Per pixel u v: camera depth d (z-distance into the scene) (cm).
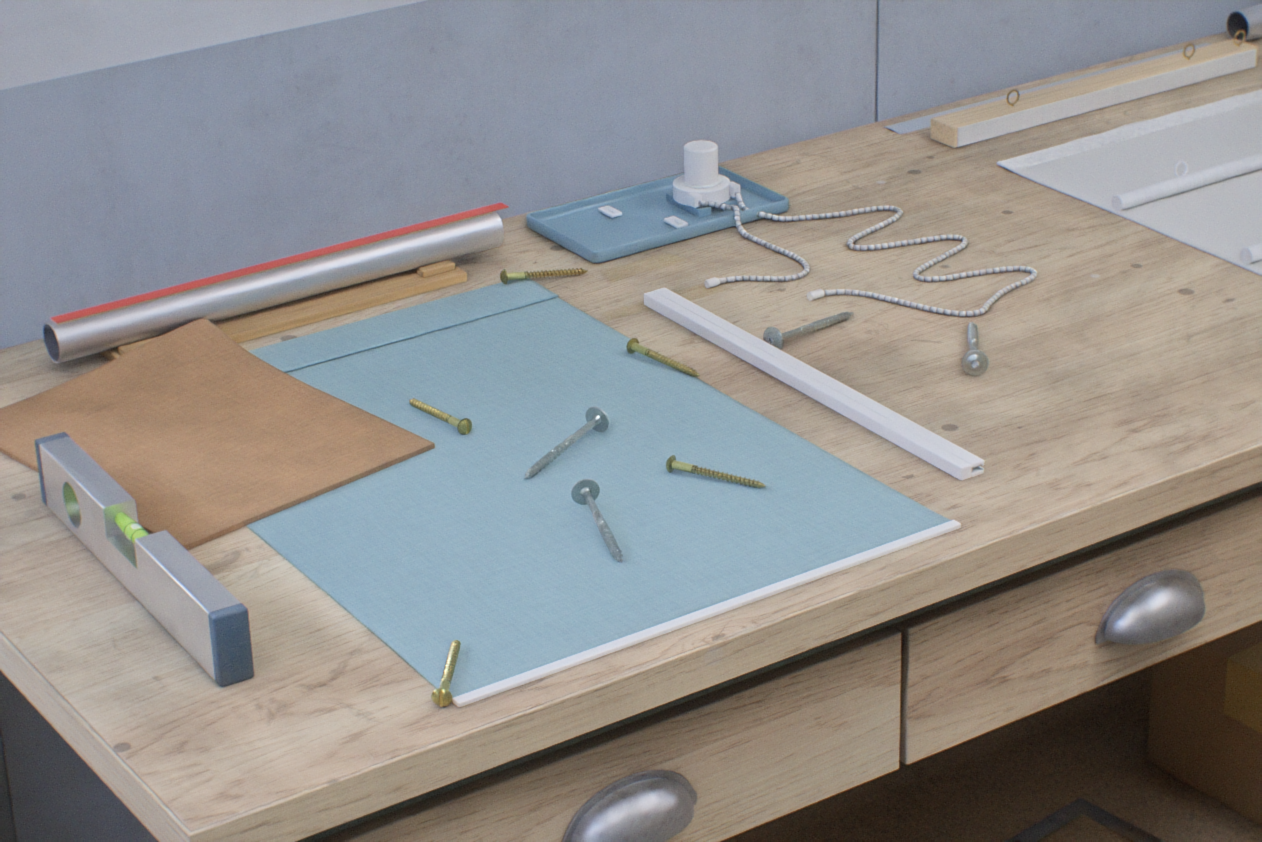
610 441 194.1
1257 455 191.1
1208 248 223.4
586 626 170.2
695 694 175.5
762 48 245.4
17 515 186.5
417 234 220.4
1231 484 190.6
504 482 188.7
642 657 166.8
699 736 176.4
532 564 177.8
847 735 184.1
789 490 186.3
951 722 189.5
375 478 189.8
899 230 229.4
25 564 180.0
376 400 201.5
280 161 221.8
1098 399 198.3
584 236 229.5
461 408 199.8
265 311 215.5
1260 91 257.8
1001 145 247.6
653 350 208.5
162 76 213.3
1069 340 207.9
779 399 199.8
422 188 230.4
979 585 179.7
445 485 188.5
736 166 244.6
